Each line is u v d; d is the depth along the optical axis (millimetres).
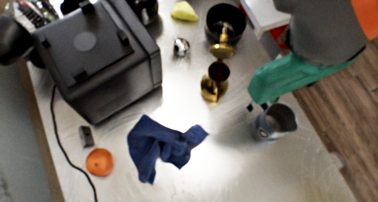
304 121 742
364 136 1570
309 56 354
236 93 763
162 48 806
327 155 710
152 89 757
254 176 683
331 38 303
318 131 1570
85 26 576
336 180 687
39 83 750
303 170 693
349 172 1490
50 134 700
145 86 683
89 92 542
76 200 645
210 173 681
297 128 613
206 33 768
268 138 668
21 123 871
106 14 589
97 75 542
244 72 788
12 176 688
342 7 254
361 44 310
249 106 718
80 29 572
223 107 747
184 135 645
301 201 665
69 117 718
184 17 828
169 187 665
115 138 703
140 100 744
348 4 250
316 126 1581
